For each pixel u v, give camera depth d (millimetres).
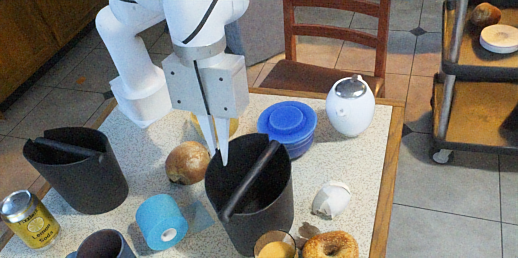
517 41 1470
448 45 1555
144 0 645
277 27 2430
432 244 1572
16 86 2474
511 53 1477
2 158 2218
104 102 2443
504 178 1733
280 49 2525
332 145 962
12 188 2056
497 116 1762
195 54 619
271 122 909
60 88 2601
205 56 623
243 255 791
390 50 2437
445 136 1696
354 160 923
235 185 820
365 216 821
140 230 867
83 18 2859
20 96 2591
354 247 742
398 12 2706
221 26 627
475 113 1790
